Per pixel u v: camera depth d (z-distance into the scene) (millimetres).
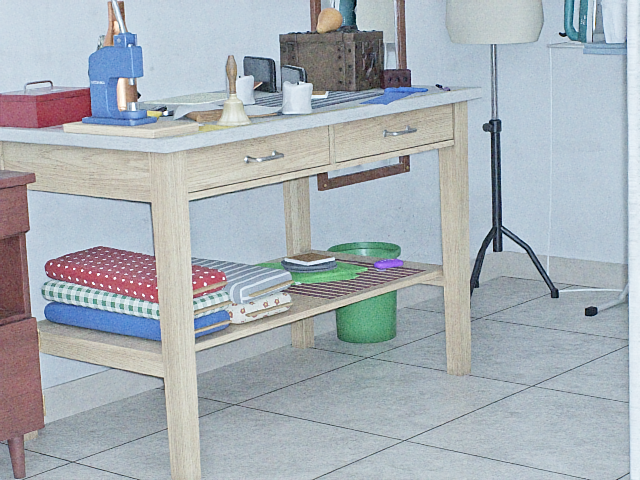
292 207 4779
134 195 3628
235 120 3689
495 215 5360
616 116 5371
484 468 3701
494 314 5189
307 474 3711
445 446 3872
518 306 5285
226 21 4593
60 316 3964
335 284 4313
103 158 3675
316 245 4985
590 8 5077
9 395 3657
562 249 5598
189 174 3593
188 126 3583
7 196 3603
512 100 5629
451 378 4463
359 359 4705
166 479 3718
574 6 5405
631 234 3009
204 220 4597
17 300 3708
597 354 4649
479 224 5653
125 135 3563
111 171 3664
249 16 4664
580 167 5495
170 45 4433
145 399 4382
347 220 5090
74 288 3920
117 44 3606
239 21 4634
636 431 3076
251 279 3941
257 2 4685
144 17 4350
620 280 5455
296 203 4766
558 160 5547
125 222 4363
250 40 4676
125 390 4405
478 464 3731
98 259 3966
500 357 4661
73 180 3756
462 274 4434
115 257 3981
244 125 3686
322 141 3933
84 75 4206
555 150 5549
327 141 3947
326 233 5017
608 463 3700
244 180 3732
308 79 4406
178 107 3938
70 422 4198
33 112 3804
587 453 3777
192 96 4405
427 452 3833
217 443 3970
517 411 4130
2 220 3598
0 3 3978
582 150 5478
